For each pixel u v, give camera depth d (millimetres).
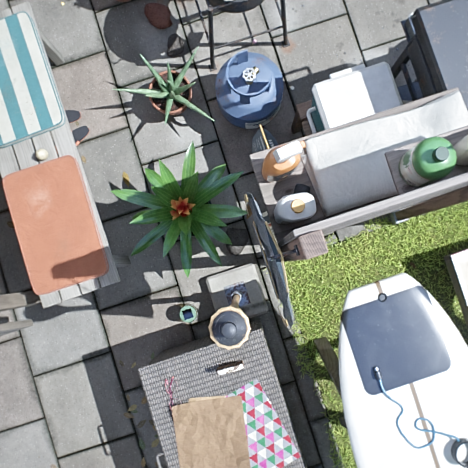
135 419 2849
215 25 2972
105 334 2887
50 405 2860
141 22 2979
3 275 2922
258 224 1754
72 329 2882
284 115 2936
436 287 2871
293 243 1280
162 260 2898
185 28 2973
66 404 2859
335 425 2834
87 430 2849
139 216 2488
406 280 2062
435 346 2039
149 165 2930
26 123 2454
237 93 2503
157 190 2479
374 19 2963
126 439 2843
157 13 2902
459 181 1144
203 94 2953
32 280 2411
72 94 2960
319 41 2959
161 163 2480
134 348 2871
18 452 2847
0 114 2460
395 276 2071
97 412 2854
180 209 2523
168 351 2721
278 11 2766
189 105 2734
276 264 1435
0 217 2925
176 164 2928
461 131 1519
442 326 2047
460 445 1981
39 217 2430
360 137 1788
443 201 2114
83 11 2988
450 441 2021
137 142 2939
